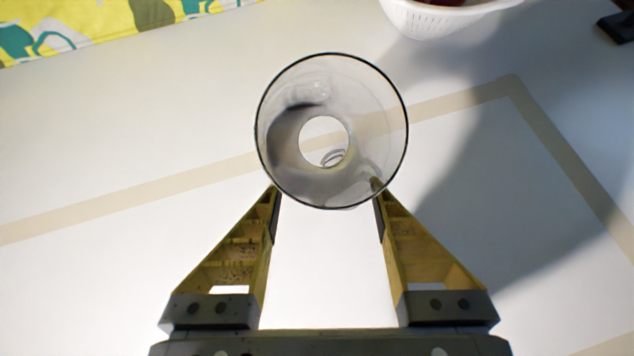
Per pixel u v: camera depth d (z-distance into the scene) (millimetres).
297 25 489
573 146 367
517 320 290
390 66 439
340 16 493
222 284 130
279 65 453
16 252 348
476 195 347
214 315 100
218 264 119
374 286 310
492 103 401
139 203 366
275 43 474
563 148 366
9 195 382
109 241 348
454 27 388
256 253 135
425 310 100
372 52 454
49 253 345
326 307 304
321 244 332
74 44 487
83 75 467
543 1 481
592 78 410
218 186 370
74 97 448
